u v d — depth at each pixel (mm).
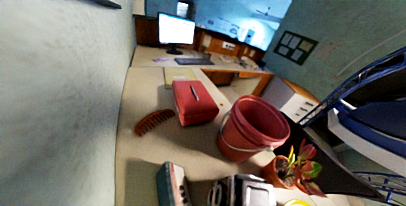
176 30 847
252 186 155
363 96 2626
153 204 182
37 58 99
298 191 285
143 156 255
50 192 91
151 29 936
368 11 1238
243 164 326
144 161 246
